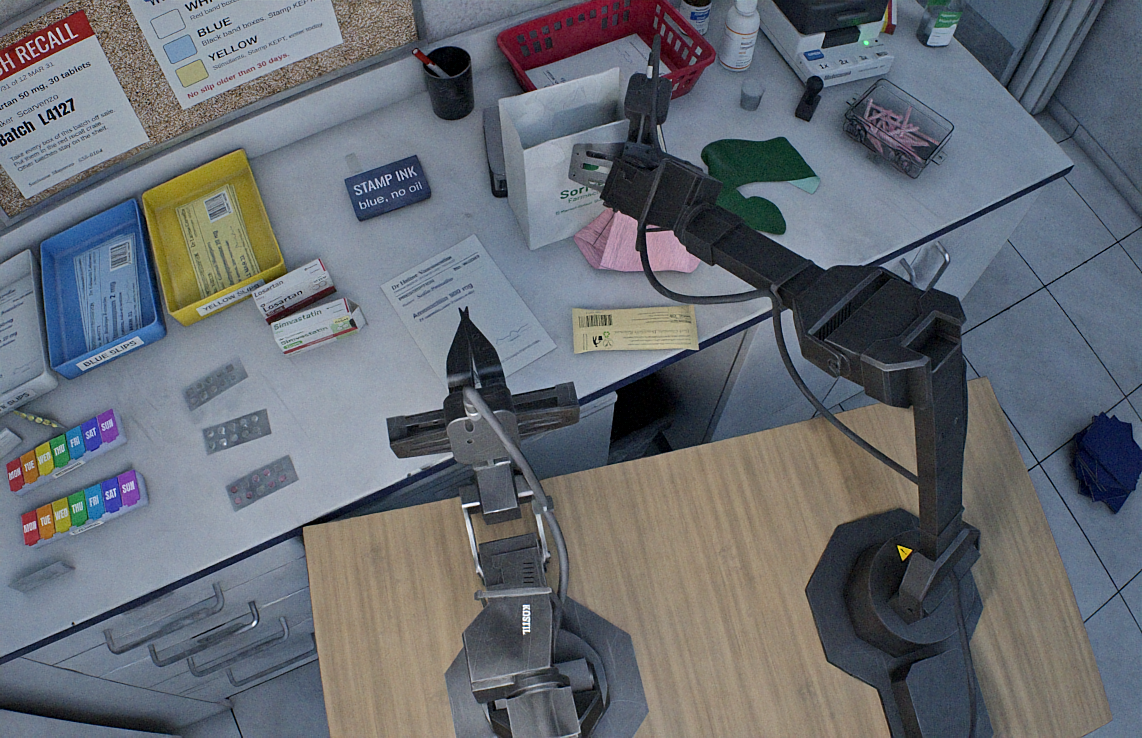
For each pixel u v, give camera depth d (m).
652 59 0.829
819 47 1.229
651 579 0.873
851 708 0.803
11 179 0.958
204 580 0.969
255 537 0.905
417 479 0.962
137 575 0.878
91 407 0.979
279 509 0.921
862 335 0.588
